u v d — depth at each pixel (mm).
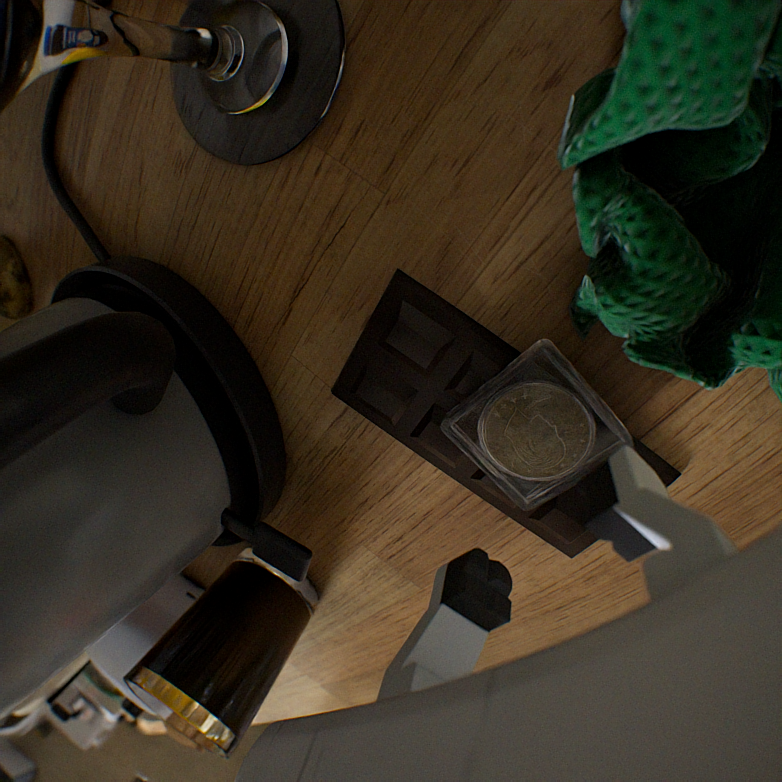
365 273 160
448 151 130
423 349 155
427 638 102
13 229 244
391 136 134
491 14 106
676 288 94
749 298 94
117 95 166
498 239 136
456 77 119
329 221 156
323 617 283
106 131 177
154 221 189
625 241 97
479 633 108
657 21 53
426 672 93
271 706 449
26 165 212
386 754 66
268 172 156
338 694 346
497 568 117
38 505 119
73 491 130
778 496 130
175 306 179
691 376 97
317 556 249
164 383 140
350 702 345
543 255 133
